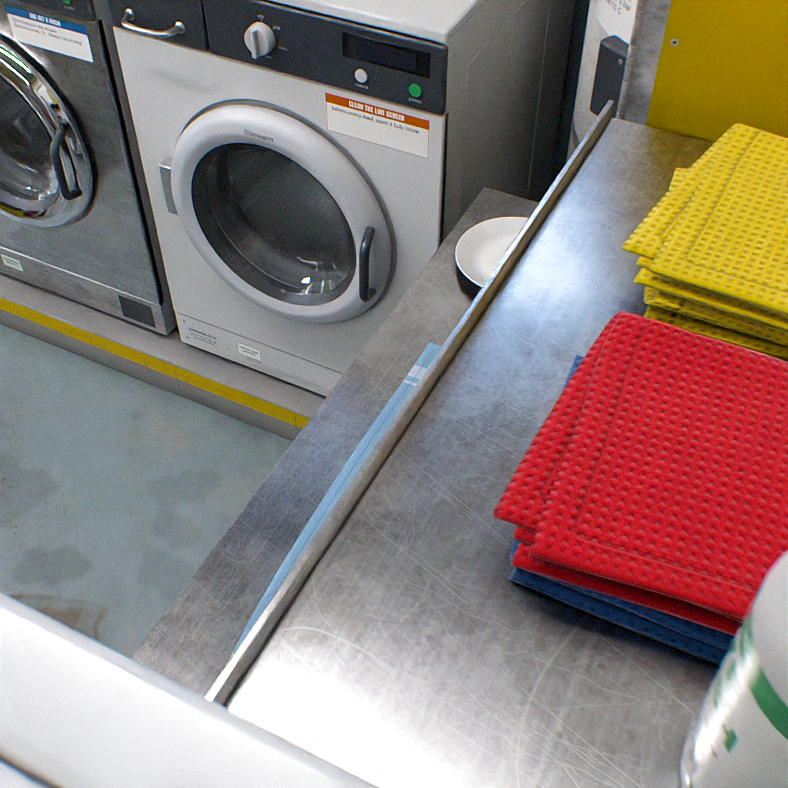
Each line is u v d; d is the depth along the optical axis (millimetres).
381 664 417
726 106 676
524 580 438
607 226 614
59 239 2422
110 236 2318
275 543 1154
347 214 1852
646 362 489
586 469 446
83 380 2576
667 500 434
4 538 2247
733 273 537
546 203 613
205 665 1051
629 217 620
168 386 2528
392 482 482
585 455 451
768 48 638
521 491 442
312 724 400
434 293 1445
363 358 1356
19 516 2288
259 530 1167
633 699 406
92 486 2345
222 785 163
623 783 383
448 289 1450
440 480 482
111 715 171
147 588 2158
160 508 2301
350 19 1620
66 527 2266
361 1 1624
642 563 413
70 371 2598
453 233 1537
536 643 424
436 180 1761
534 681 412
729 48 649
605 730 398
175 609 1097
